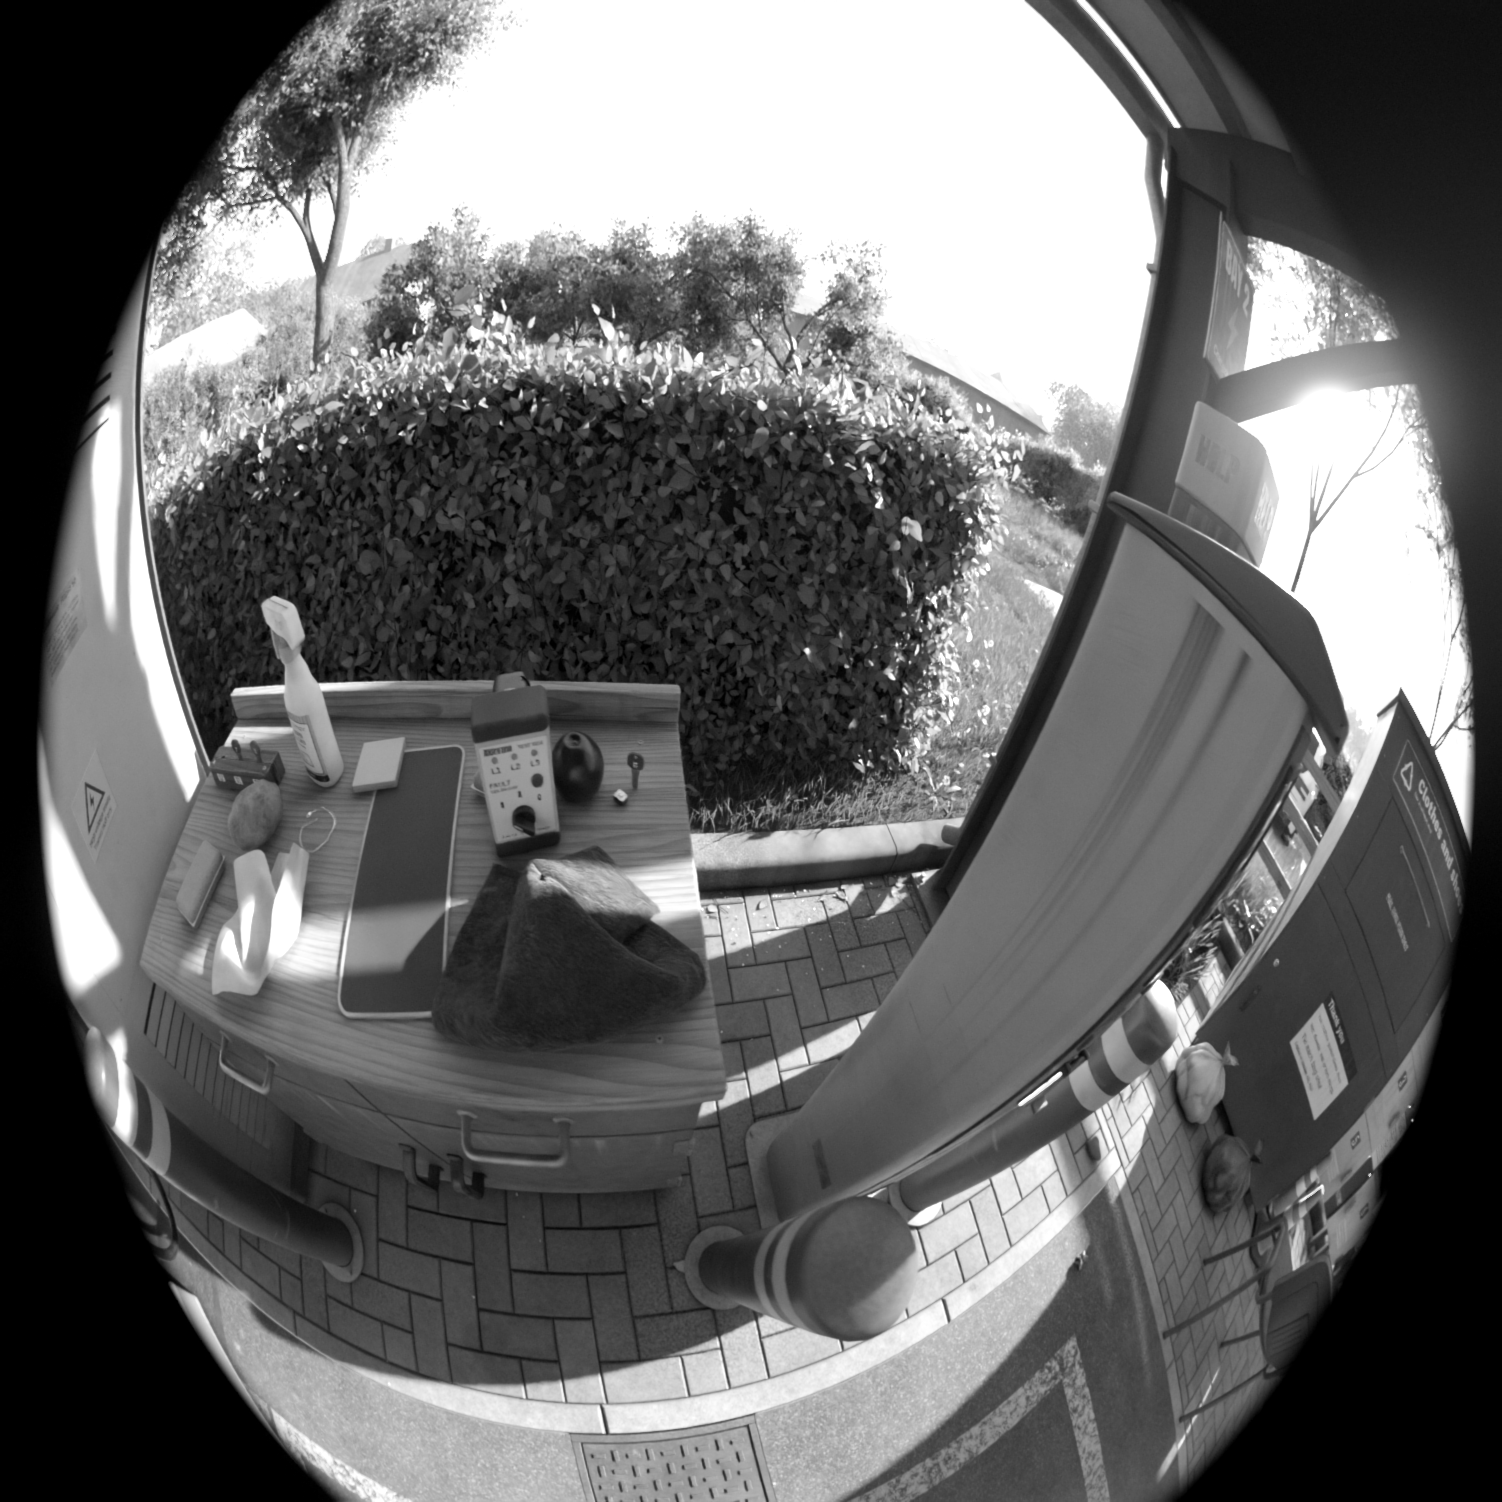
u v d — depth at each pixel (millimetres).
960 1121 400
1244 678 159
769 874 1597
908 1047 503
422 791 501
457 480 1118
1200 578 187
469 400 1000
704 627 1518
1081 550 1101
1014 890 365
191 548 585
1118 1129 1101
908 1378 620
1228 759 173
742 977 1376
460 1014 326
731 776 1824
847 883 1706
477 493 1126
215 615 804
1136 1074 462
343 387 788
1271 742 141
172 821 298
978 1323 710
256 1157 339
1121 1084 483
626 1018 377
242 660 975
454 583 1224
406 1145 457
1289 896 1193
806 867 1628
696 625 1536
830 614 1557
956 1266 840
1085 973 278
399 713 568
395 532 1057
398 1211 624
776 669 1680
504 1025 322
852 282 8425
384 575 1077
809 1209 753
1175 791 214
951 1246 882
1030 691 1273
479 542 1180
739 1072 1173
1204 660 190
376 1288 450
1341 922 568
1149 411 778
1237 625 162
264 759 393
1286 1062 718
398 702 559
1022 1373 566
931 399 16196
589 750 547
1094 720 286
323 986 301
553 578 1295
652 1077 377
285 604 334
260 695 446
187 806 351
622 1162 573
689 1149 550
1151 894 228
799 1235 300
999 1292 768
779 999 1351
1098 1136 1092
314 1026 271
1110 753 271
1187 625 201
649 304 8025
